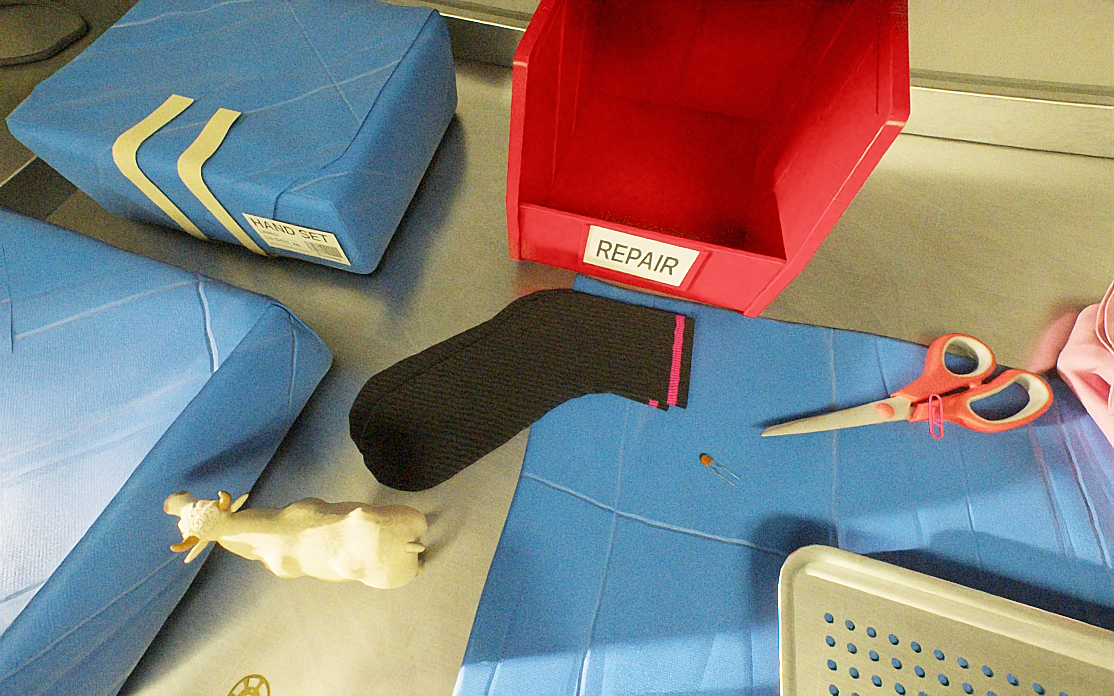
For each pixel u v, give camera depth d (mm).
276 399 300
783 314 380
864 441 332
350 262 374
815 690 267
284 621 284
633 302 386
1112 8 400
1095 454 328
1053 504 314
